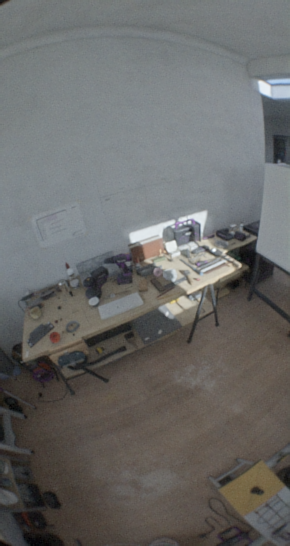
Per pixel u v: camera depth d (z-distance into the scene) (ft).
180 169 5.285
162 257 5.506
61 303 4.521
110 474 2.905
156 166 4.928
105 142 3.985
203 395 4.698
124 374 5.588
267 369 4.886
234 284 8.309
